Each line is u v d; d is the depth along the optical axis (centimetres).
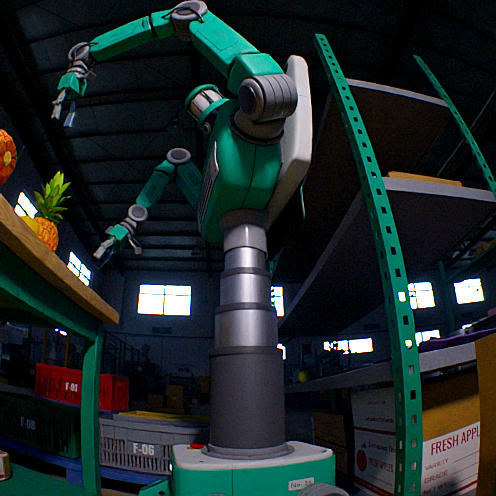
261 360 60.4
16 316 86.8
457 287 2176.7
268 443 53.0
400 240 93.9
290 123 78.9
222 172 69.0
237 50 63.8
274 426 55.4
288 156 74.2
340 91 86.5
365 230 88.0
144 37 72.6
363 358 1577.6
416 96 91.2
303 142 72.8
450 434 54.3
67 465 96.0
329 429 112.8
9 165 40.2
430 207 76.5
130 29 70.3
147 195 112.6
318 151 118.0
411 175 84.1
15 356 712.6
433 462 51.3
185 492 41.9
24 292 50.8
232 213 77.4
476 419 55.4
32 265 53.2
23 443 102.1
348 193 143.2
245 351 60.5
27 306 53.0
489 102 211.0
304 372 155.7
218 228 86.0
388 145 113.3
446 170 306.3
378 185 70.2
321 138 111.6
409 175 84.0
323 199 147.9
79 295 69.2
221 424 55.5
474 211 77.4
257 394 57.0
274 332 66.8
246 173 69.0
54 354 682.9
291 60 92.8
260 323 65.0
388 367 57.4
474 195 72.4
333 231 175.6
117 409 171.1
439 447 53.0
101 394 162.4
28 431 105.2
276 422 56.2
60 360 708.5
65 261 1511.1
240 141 68.3
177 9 67.4
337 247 96.5
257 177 69.8
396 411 50.6
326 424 116.5
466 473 48.4
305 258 207.6
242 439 52.6
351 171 128.9
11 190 984.9
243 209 77.2
